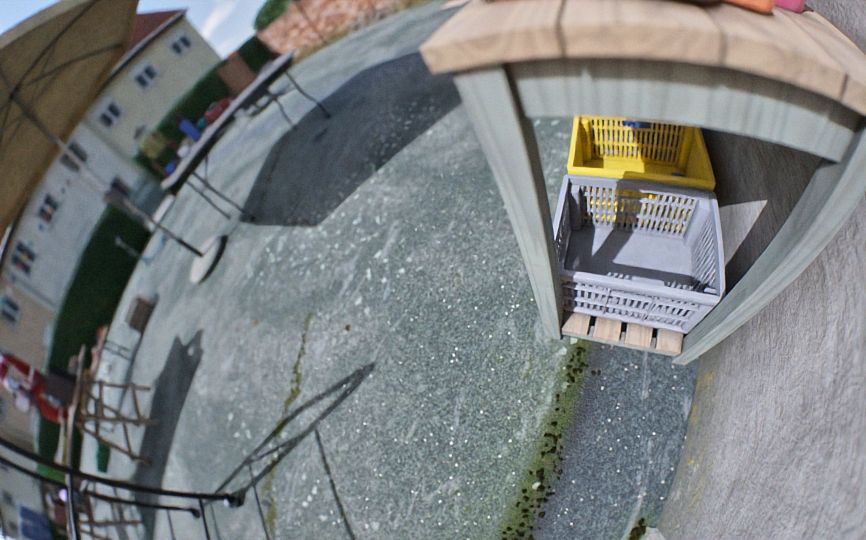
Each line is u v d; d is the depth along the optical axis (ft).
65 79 2.518
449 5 11.315
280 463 3.108
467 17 0.677
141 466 4.459
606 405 2.181
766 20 0.241
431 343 3.171
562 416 2.294
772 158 0.956
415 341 3.261
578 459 2.060
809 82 0.205
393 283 3.798
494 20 0.584
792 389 0.625
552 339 2.670
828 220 0.398
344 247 4.571
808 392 0.506
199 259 6.861
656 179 1.915
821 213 0.409
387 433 2.842
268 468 3.130
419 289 3.587
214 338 5.104
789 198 0.819
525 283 3.068
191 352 5.342
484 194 3.918
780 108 0.344
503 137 0.874
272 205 6.659
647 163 2.695
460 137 4.791
